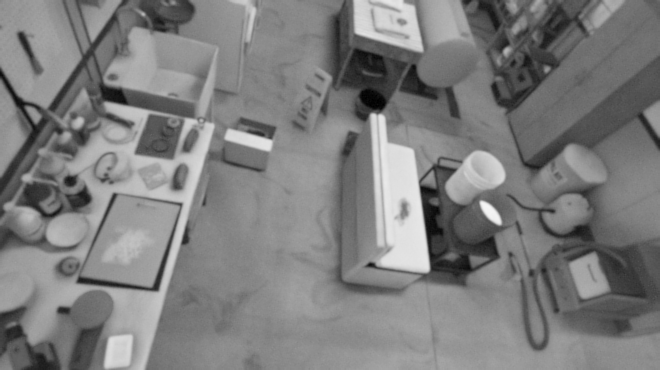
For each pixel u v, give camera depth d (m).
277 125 3.414
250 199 2.897
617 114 3.359
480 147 4.082
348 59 3.583
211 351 2.229
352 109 3.833
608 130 3.549
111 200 1.671
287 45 4.134
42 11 1.432
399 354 2.540
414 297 2.819
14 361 1.076
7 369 1.237
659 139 3.131
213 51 2.554
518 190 3.858
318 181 3.184
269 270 2.618
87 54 1.890
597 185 3.645
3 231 1.433
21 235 1.398
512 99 4.578
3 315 1.258
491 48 5.290
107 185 1.710
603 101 3.234
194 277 2.445
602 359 2.977
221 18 2.806
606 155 3.604
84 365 1.253
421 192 3.236
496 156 4.073
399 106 4.083
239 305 2.426
